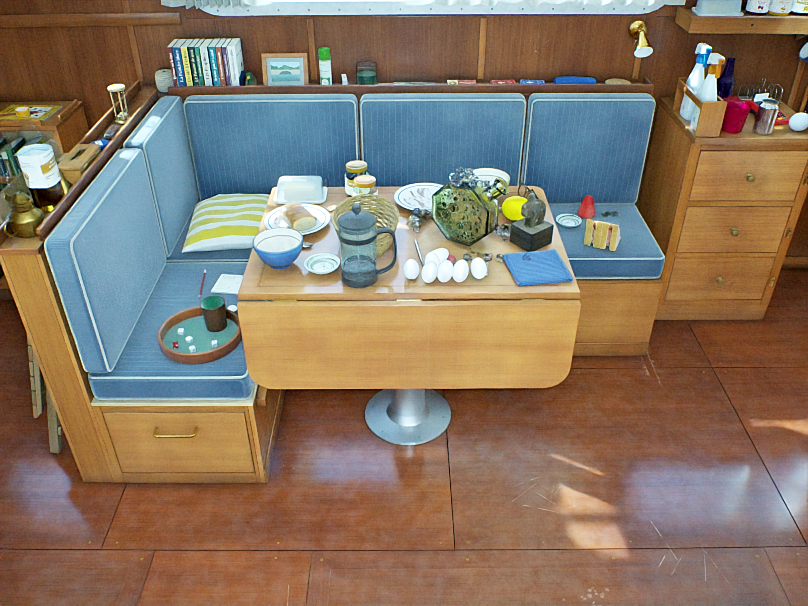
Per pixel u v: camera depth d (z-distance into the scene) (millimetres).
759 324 2936
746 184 2611
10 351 2815
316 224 2129
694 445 2388
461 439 2418
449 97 2627
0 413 2527
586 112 2637
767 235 2732
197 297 2344
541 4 2631
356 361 1954
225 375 2034
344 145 2713
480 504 2194
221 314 2153
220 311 2144
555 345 1923
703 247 2762
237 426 2126
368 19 2667
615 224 2728
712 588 1951
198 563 2026
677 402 2559
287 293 1857
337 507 2188
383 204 2115
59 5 2634
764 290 2878
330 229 2131
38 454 2367
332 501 2206
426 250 2029
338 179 2791
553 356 1945
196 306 2304
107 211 1992
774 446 2380
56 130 2627
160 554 2051
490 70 2775
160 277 2443
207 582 1977
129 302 2148
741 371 2695
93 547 2070
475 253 2014
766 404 2547
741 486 2243
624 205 2860
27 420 2498
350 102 2624
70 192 1954
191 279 2430
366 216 1814
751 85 2748
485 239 2078
